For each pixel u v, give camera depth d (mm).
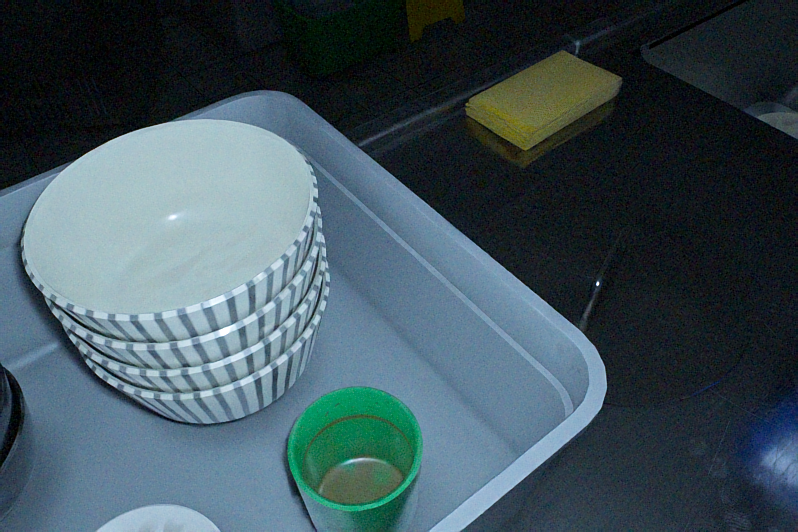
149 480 389
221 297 287
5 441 330
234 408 361
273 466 395
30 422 360
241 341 318
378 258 432
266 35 2432
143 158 384
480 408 405
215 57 2408
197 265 387
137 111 2113
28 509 377
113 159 373
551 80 658
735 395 426
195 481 389
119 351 303
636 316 471
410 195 374
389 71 2315
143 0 2239
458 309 375
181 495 383
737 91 1029
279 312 325
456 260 356
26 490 385
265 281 300
